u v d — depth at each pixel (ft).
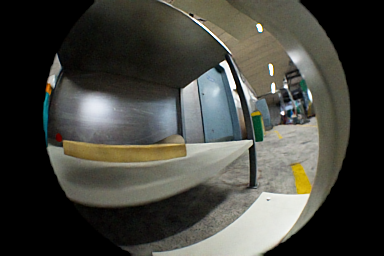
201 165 0.487
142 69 1.865
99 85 1.339
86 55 0.623
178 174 0.368
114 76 1.674
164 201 0.989
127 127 1.781
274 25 0.178
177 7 0.507
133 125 1.903
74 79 0.671
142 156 0.582
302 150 1.373
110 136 1.423
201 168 0.440
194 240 0.269
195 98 3.751
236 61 12.184
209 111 5.126
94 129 1.148
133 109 1.984
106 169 0.276
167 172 0.393
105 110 1.436
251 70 14.197
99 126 1.262
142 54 1.430
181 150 0.791
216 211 0.731
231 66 1.652
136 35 0.952
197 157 0.715
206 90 5.474
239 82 1.521
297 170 0.807
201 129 3.542
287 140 3.198
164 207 0.831
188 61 1.925
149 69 1.936
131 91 2.015
